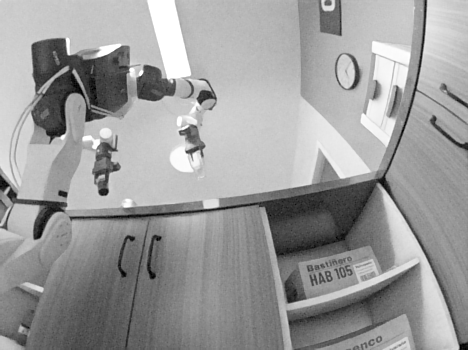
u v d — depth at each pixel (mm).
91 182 3414
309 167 2452
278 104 2466
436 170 310
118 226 653
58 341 322
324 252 826
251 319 360
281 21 1816
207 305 407
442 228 273
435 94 278
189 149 1090
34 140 471
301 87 2267
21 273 268
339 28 1137
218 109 2537
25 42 1793
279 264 847
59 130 486
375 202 588
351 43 1084
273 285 415
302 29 1783
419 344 198
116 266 526
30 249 295
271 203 628
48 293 448
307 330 567
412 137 398
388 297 430
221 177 3273
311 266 525
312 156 2309
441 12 164
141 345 336
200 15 1824
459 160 227
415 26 264
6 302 524
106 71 615
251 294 410
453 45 172
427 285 267
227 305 399
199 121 1151
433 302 221
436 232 294
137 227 639
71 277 499
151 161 3081
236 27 1899
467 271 151
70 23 1759
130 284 476
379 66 511
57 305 416
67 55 422
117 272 510
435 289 232
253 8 1751
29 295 682
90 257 559
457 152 232
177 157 2966
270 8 1735
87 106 570
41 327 348
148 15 1807
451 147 251
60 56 404
